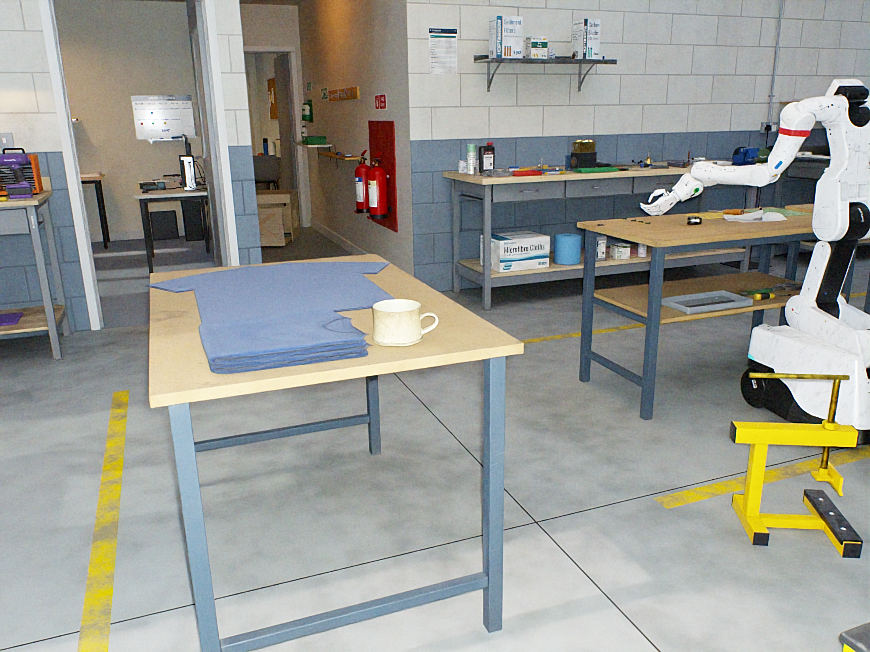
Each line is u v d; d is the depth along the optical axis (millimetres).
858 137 2819
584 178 4819
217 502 2511
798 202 6500
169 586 2064
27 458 2860
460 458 2803
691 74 5730
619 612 1926
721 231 3056
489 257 4781
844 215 2833
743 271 5634
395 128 5303
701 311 3074
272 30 8002
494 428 1690
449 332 1709
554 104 5359
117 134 7715
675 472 2666
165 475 2707
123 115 7688
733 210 3500
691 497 2491
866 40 6289
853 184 2865
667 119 5756
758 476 2248
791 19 5939
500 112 5219
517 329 4455
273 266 2482
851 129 2806
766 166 2964
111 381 3686
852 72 6327
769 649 1784
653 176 5083
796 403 2918
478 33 5004
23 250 4335
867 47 6315
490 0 4972
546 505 2457
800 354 2913
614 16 5347
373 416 2795
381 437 2996
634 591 2009
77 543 2280
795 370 2929
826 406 2817
